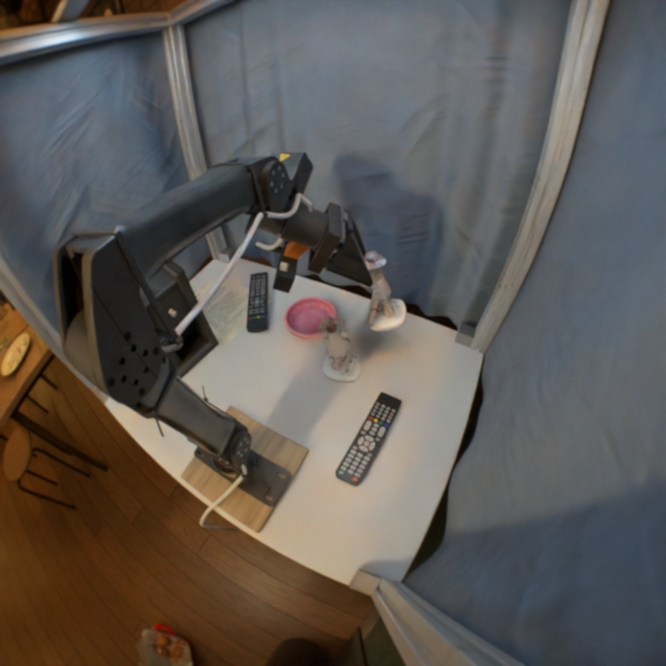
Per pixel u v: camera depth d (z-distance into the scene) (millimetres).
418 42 270
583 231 255
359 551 397
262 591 820
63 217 373
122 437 1219
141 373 183
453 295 660
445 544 372
